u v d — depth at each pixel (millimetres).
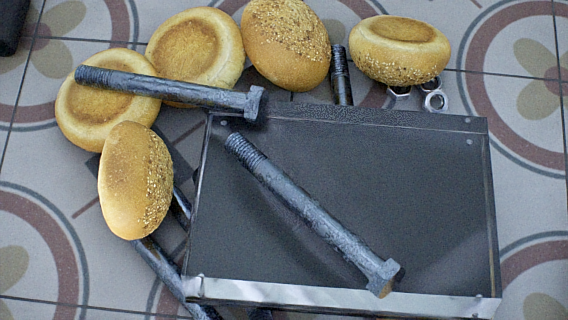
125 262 521
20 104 569
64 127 530
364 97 578
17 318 503
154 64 554
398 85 554
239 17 605
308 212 451
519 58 595
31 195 540
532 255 529
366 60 540
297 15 547
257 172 469
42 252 522
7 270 516
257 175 470
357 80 584
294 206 456
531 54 597
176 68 549
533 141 566
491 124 571
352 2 613
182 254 525
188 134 562
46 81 578
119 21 601
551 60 596
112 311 507
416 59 531
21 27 581
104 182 457
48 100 571
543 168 557
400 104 576
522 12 614
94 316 505
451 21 608
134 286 515
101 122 522
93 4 608
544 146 564
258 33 536
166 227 532
